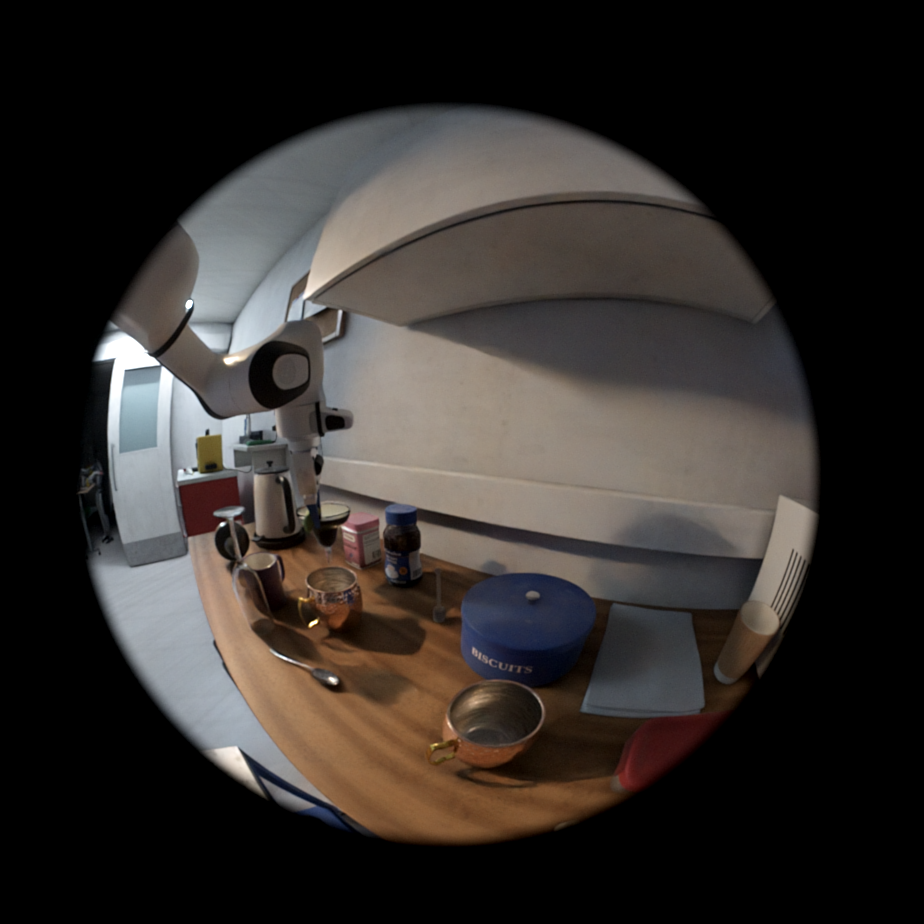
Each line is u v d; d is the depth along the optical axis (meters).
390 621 0.439
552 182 0.149
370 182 0.301
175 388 1.696
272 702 0.200
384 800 0.098
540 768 0.139
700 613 0.320
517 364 0.531
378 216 0.296
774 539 0.181
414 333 0.666
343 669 0.305
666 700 0.167
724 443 0.304
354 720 0.214
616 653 0.304
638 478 0.425
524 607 0.352
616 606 0.423
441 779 0.137
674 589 0.381
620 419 0.432
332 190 0.726
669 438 0.379
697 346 0.306
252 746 0.417
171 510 1.730
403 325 0.664
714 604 0.313
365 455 0.821
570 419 0.489
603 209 0.153
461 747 0.143
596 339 0.430
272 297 1.296
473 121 0.142
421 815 0.082
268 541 0.664
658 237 0.156
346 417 0.398
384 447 0.770
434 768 0.154
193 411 1.971
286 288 1.154
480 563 0.641
